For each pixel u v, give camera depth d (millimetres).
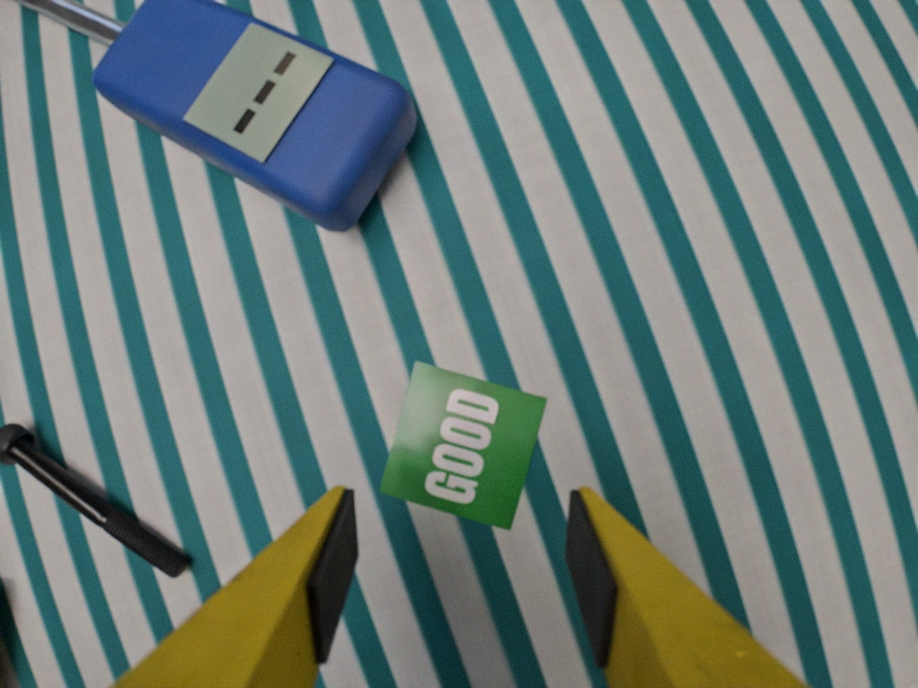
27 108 171
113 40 154
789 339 149
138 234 163
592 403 151
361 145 132
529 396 151
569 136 158
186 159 165
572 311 154
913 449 144
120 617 152
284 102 133
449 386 153
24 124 171
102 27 154
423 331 155
